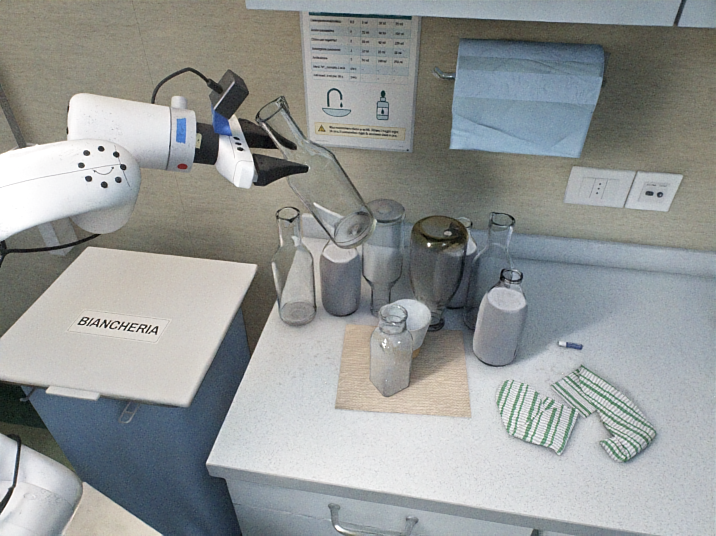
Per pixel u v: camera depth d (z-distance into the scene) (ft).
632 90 3.089
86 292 3.800
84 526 2.757
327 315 3.433
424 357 3.135
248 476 2.612
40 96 3.782
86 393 3.120
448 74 2.889
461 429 2.763
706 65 2.943
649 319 3.400
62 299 3.741
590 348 3.206
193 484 3.854
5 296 5.288
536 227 3.771
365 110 3.428
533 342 3.245
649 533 2.345
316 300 3.546
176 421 3.369
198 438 3.585
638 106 3.139
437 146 3.512
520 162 3.484
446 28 3.049
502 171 3.546
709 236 3.589
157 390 3.117
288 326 3.355
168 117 1.978
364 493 2.525
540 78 2.664
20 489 1.840
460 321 3.388
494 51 2.701
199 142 2.057
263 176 2.065
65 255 4.770
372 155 3.633
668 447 2.679
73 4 3.326
